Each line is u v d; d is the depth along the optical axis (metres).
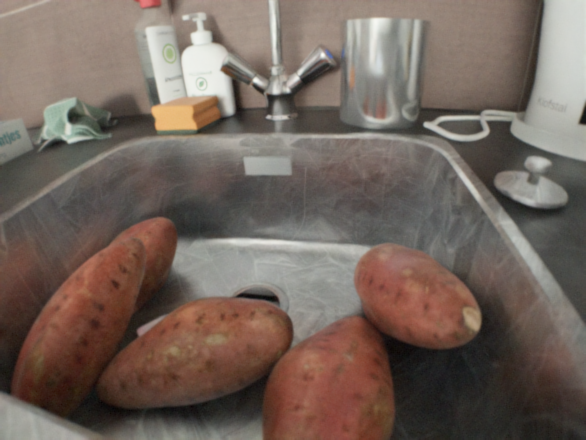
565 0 0.239
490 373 0.166
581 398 0.090
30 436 0.084
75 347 0.215
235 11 0.436
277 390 0.172
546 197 0.196
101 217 0.357
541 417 0.110
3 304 0.226
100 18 0.465
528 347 0.133
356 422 0.151
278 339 0.240
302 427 0.143
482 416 0.164
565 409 0.096
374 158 0.364
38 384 0.191
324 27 0.430
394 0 0.391
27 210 0.255
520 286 0.149
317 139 0.364
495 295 0.176
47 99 0.573
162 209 0.451
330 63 0.379
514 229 0.177
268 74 0.484
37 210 0.267
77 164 0.344
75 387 0.210
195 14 0.402
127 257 0.276
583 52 0.242
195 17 0.404
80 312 0.227
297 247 0.443
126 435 0.226
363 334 0.229
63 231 0.300
